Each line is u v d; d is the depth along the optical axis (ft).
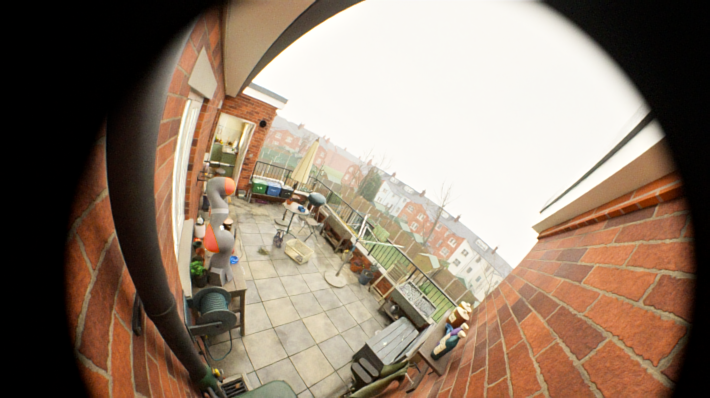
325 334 7.594
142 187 0.244
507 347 1.371
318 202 13.827
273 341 5.763
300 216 15.405
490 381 1.151
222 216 2.833
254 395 1.577
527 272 2.459
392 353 7.064
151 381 0.387
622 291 0.418
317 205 14.129
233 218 9.231
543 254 2.235
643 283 0.278
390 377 3.269
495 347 1.596
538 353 0.889
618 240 0.585
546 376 0.658
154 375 0.448
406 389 2.822
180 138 1.336
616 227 0.645
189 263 2.718
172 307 0.639
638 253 0.357
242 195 11.324
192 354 0.956
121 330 0.256
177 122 0.691
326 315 8.531
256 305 6.396
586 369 0.422
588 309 0.656
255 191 11.604
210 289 2.604
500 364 1.240
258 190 11.744
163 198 0.949
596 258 0.808
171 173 1.045
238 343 4.748
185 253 2.762
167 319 0.602
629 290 0.367
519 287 2.339
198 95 1.171
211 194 2.501
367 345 6.747
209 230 2.654
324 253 12.938
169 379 0.643
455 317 3.407
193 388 1.165
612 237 0.671
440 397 1.611
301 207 10.975
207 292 2.576
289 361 5.570
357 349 7.966
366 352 6.896
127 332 0.302
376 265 12.246
